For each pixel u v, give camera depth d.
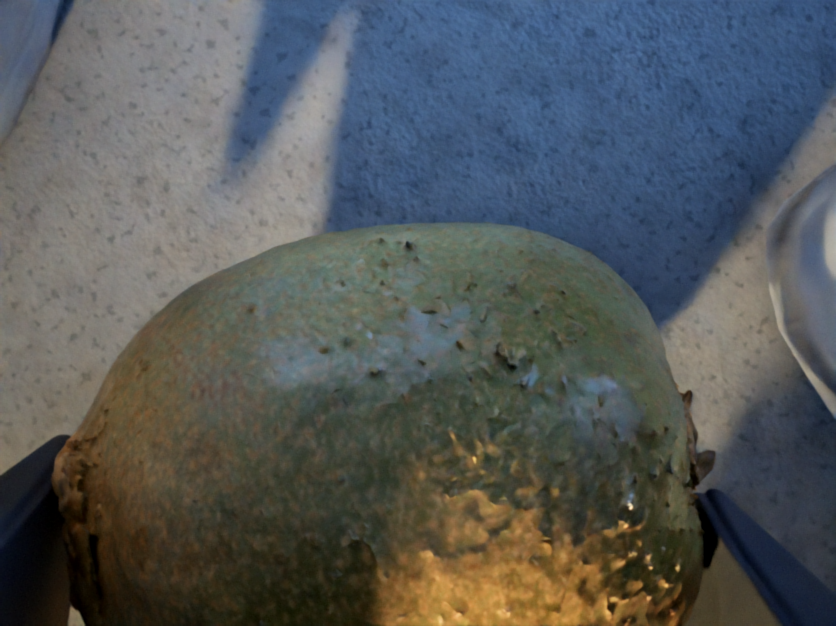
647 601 0.136
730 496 0.174
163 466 0.129
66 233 0.168
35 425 0.167
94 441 0.137
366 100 0.171
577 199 0.173
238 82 0.170
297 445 0.127
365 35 0.171
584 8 0.174
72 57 0.168
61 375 0.167
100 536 0.135
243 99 0.170
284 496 0.126
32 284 0.167
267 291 0.136
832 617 0.126
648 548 0.136
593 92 0.173
